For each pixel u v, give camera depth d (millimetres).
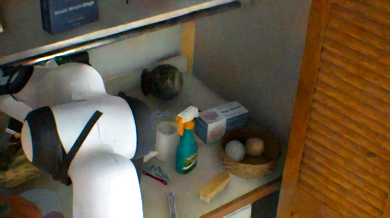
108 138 1017
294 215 1887
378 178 1599
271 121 2193
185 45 2462
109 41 1825
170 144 1996
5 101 1333
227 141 2078
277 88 2111
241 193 1932
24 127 1003
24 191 1866
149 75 2281
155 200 1877
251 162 2053
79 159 988
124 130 1031
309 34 1569
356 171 1631
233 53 2238
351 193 1683
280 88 2099
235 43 2211
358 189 1657
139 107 1060
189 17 1983
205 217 1833
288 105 2095
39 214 1570
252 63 2173
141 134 1045
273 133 2206
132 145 1045
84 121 1004
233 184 1964
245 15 2120
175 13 1850
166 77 2242
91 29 1710
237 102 2193
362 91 1534
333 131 1649
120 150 1037
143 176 1962
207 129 2083
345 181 1680
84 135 993
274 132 2199
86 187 960
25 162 1918
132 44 2332
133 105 1058
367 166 1600
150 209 1844
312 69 1604
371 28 1437
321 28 1535
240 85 2266
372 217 1659
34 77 1189
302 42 1948
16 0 1821
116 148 1030
